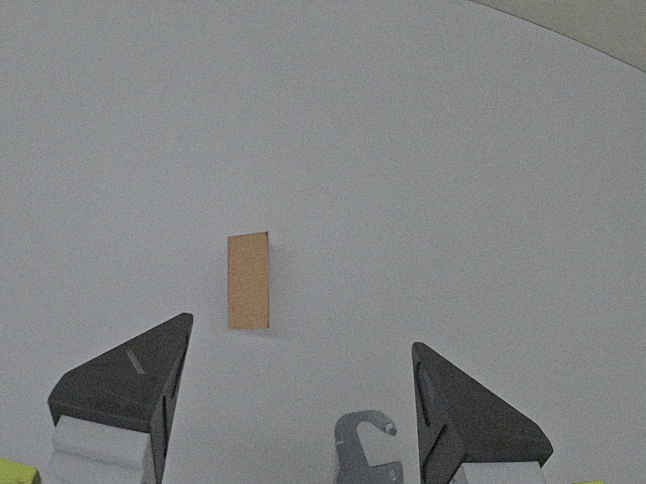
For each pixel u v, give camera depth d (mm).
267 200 437
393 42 464
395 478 432
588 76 498
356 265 444
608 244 486
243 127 438
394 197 453
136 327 413
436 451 132
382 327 444
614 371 479
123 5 428
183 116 430
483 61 477
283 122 443
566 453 465
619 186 494
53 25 416
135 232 418
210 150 432
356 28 460
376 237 449
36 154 408
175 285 420
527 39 488
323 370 434
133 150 422
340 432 427
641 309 489
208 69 436
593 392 474
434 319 452
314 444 428
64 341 402
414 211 455
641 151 503
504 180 471
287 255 436
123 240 416
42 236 405
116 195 417
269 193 437
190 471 411
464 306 457
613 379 478
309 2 455
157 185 423
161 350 134
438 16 474
